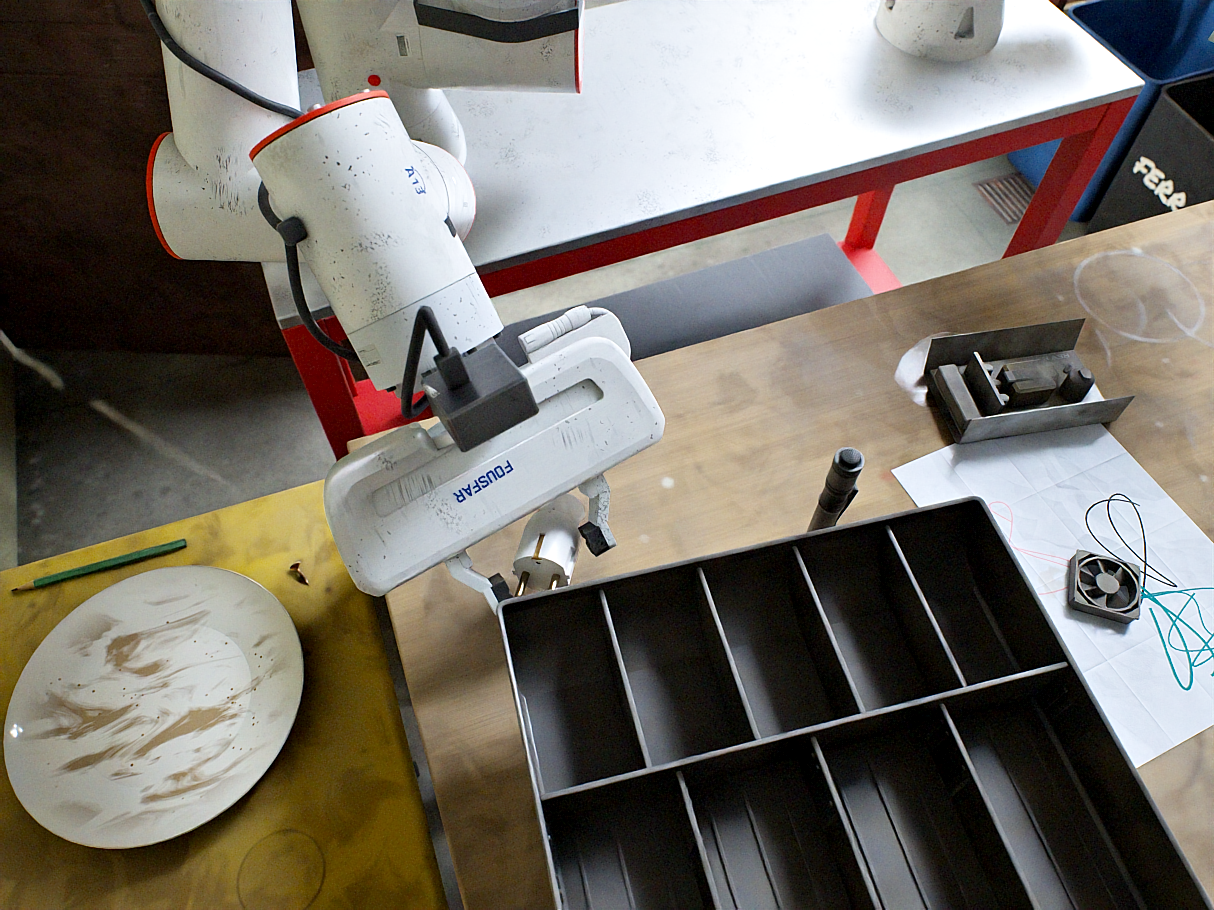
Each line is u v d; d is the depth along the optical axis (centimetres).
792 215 204.5
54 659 68.3
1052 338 70.7
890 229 202.3
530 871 51.1
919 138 100.2
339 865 62.3
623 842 46.6
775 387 70.2
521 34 78.4
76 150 138.9
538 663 51.4
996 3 105.1
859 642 52.7
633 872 45.8
